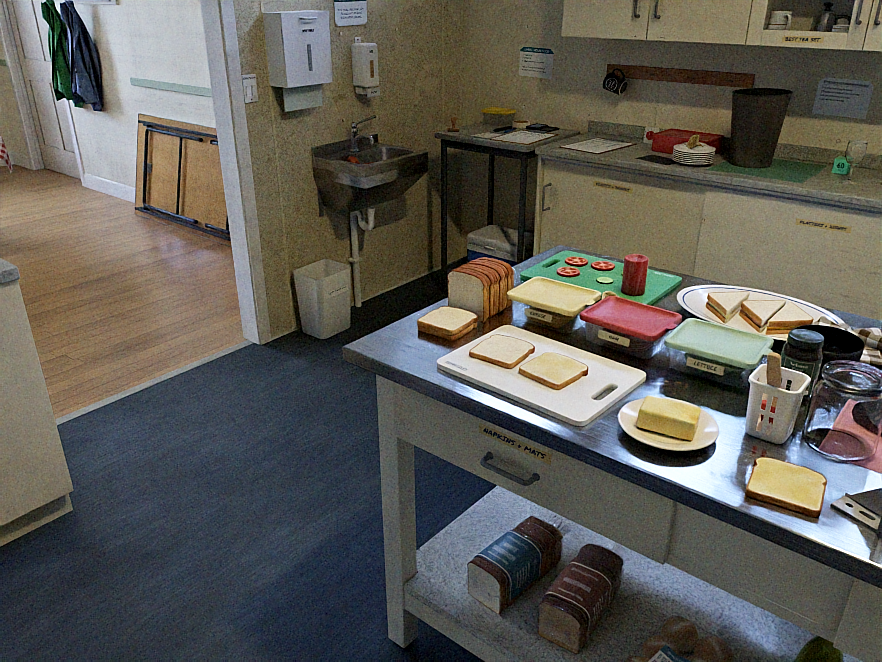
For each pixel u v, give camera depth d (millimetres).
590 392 1429
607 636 1743
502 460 1479
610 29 3304
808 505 1122
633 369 1511
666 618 1791
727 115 3432
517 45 4011
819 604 1157
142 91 5438
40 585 2228
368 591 2199
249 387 3301
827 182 2918
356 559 2321
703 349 1466
